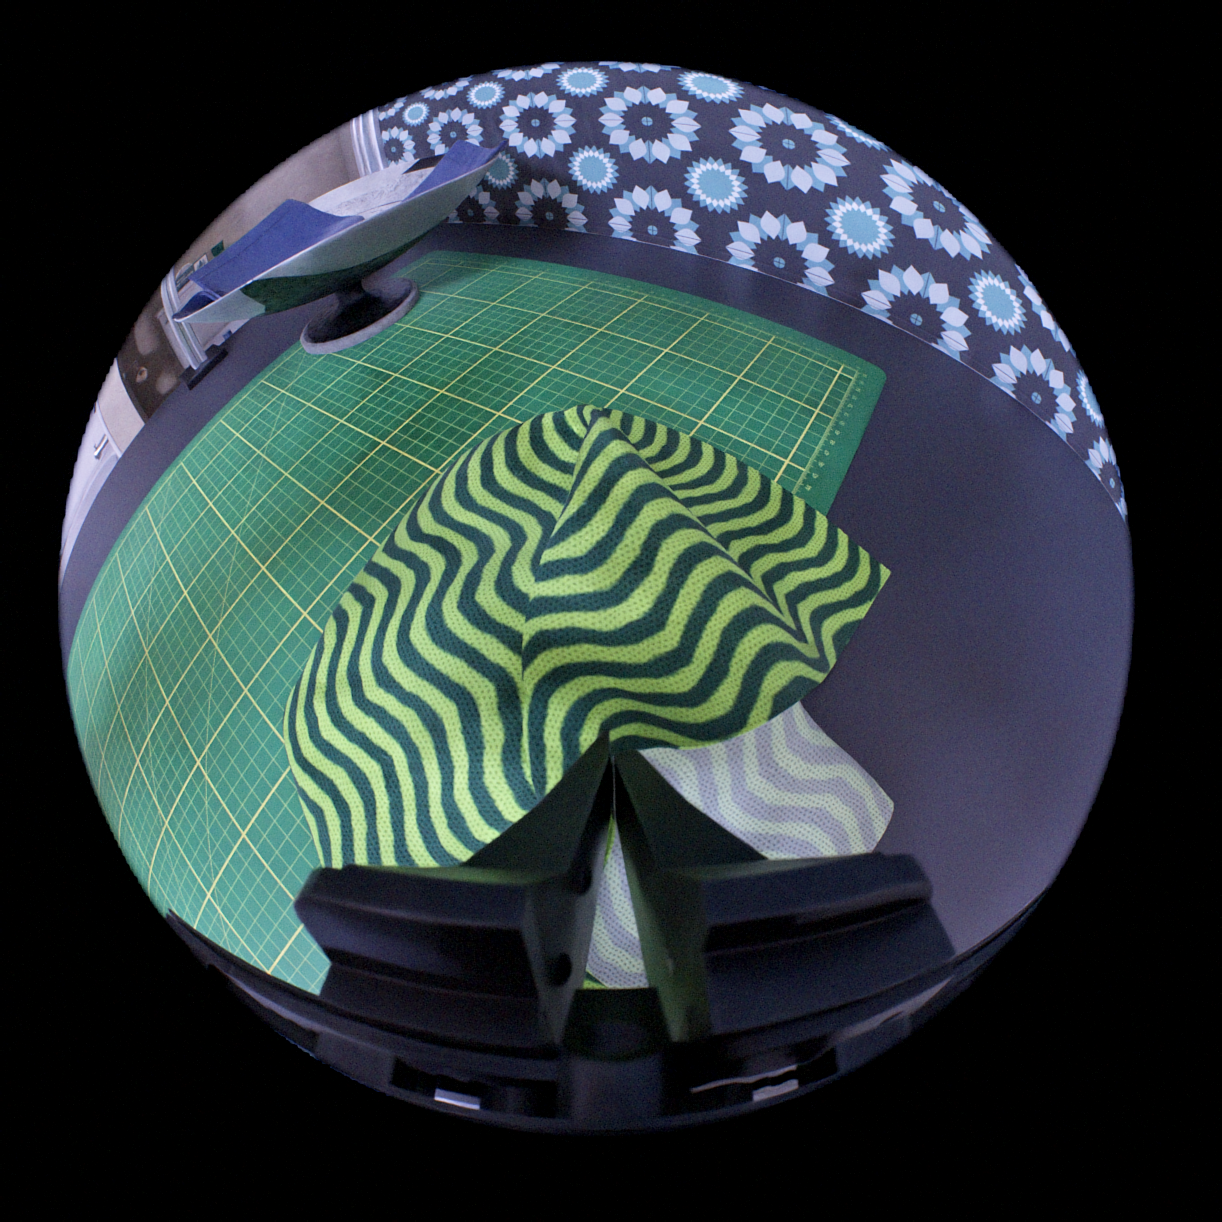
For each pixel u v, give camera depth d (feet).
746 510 0.722
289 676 0.656
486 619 0.508
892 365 0.907
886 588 0.656
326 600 0.713
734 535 0.698
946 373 0.899
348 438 0.892
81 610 0.805
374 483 0.821
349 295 1.064
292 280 0.675
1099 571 0.620
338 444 0.888
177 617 0.730
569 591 0.483
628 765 0.330
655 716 0.407
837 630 0.620
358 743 0.504
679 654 0.472
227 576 0.761
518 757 0.458
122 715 0.636
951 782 0.514
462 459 0.686
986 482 0.738
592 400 0.869
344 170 4.476
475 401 0.899
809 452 0.776
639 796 0.286
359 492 0.815
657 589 0.490
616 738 0.372
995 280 0.644
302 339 1.103
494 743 0.455
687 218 1.098
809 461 0.767
